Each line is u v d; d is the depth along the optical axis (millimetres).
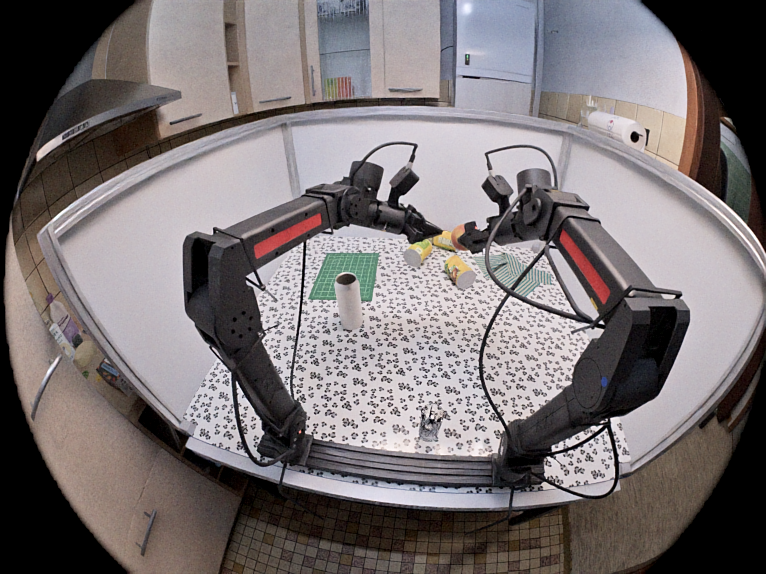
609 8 502
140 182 430
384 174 1088
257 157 859
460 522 990
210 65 892
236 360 311
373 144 1016
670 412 365
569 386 275
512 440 387
